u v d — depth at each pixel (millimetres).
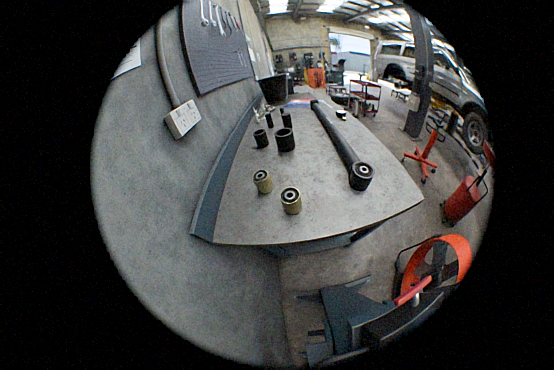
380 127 2176
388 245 793
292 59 6811
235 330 119
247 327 174
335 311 217
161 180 175
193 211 264
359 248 866
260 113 847
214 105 428
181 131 224
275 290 614
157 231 127
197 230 229
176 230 184
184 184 252
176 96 209
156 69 95
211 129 410
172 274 108
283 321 452
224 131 514
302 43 6241
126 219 56
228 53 467
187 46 154
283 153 496
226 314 160
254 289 398
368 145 457
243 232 289
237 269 362
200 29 159
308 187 364
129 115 67
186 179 263
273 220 306
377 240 865
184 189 249
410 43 808
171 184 206
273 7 2512
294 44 6291
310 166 423
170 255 133
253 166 469
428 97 1066
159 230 134
